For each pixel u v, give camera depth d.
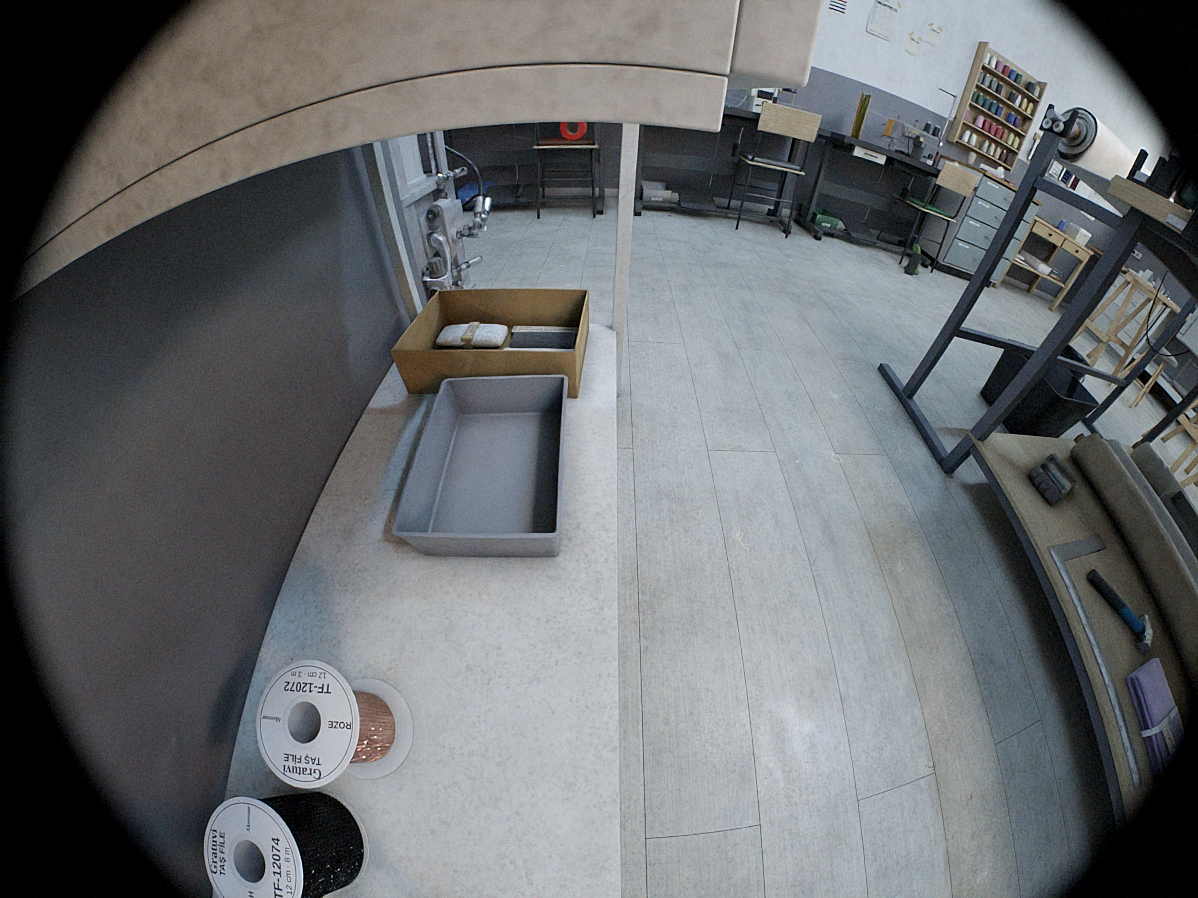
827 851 0.390
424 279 1.059
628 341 1.235
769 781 0.479
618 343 0.915
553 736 0.364
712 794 0.469
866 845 0.386
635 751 0.516
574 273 1.571
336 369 0.610
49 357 0.124
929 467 0.954
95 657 0.150
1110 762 0.283
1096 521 0.646
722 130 2.143
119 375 0.204
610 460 0.630
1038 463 0.780
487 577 0.486
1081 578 0.537
